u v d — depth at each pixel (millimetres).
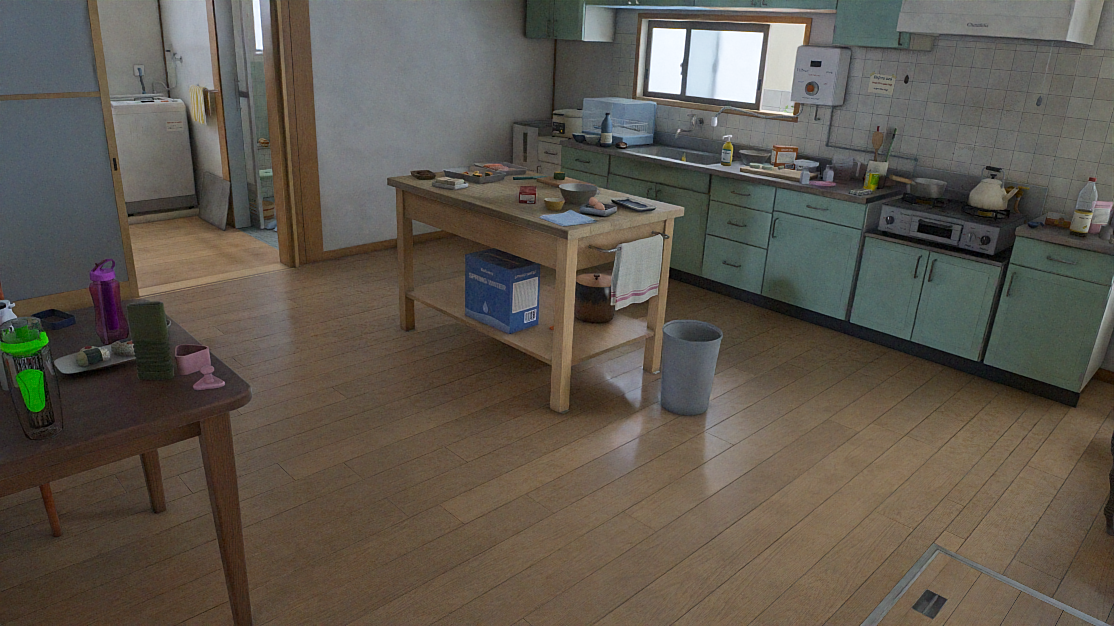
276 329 4123
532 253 3268
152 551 2355
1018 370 3726
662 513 2683
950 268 3863
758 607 2249
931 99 4257
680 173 4982
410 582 2289
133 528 2457
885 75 4414
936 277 3925
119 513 2527
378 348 3943
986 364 3883
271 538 2451
